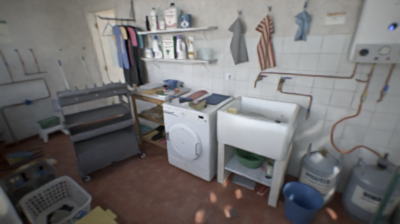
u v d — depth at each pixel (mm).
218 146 1836
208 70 2217
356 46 1237
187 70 2417
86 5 3240
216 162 2039
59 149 2752
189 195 1851
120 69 3961
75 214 1341
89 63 3578
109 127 2048
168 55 2311
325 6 1426
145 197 1849
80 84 3518
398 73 1319
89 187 2005
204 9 2003
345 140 1645
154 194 1880
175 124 1944
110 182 2065
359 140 1585
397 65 1308
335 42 1462
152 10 2264
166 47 2285
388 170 1386
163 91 2269
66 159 2507
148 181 2057
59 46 3128
